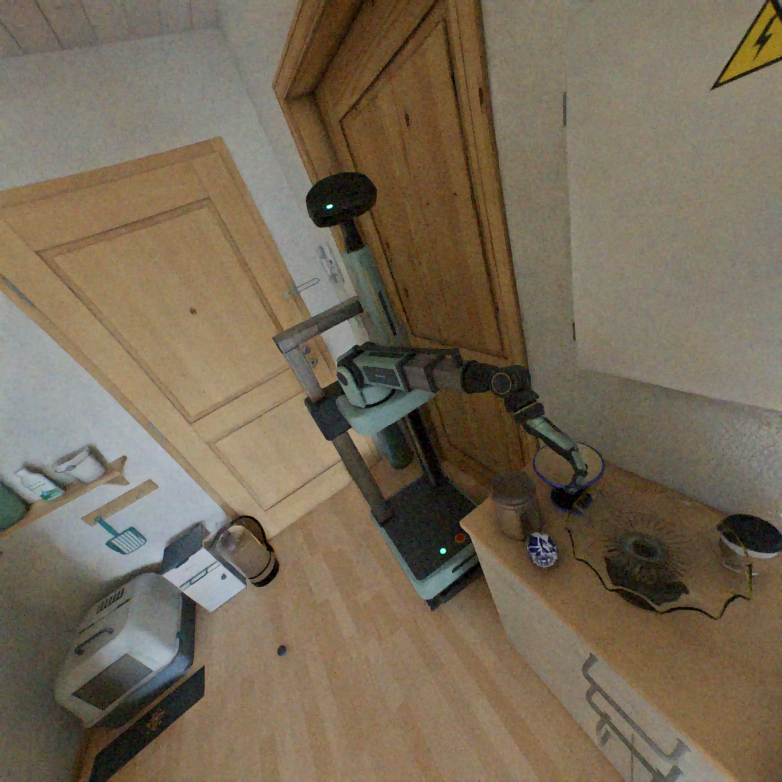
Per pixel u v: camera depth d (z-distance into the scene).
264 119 1.486
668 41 0.355
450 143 0.876
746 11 0.314
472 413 1.599
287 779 1.236
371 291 1.117
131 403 1.622
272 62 1.185
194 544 1.798
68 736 1.563
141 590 1.726
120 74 1.303
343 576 1.822
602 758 1.027
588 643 0.592
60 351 1.451
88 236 1.366
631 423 0.747
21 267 1.307
